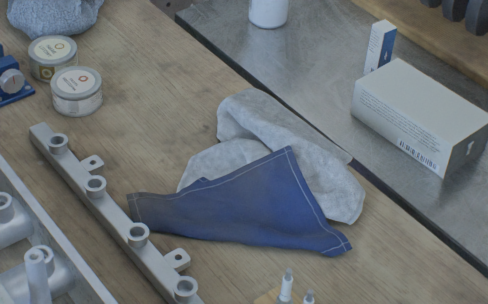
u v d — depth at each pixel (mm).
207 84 1212
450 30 1346
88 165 1048
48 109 1162
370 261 970
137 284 937
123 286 934
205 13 1406
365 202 1041
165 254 970
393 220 1019
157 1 1612
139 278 943
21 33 1298
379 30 1221
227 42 1344
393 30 1223
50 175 1064
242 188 1029
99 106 1164
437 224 1057
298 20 1397
